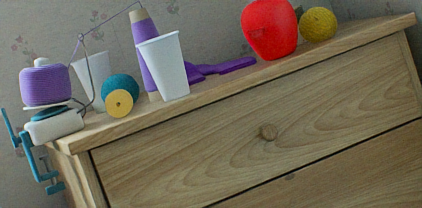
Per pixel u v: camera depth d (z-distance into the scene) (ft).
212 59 7.128
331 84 5.973
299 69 5.921
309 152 5.937
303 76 5.914
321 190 5.967
